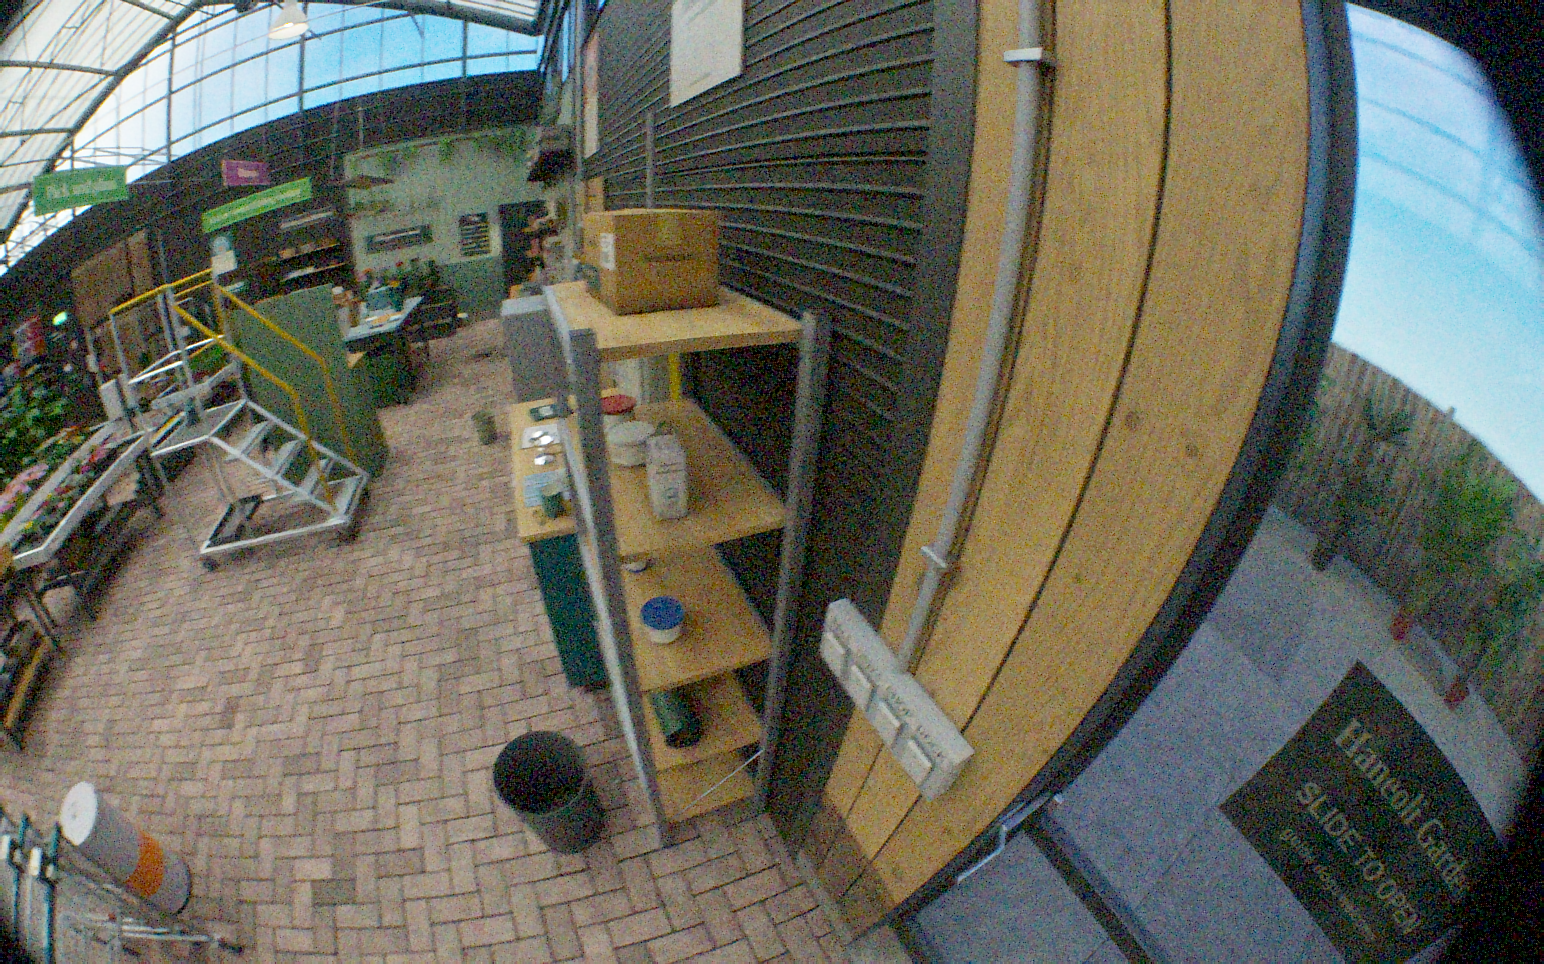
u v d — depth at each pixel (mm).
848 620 868
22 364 2915
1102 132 315
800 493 927
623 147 1848
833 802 1130
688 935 1261
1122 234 336
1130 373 368
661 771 1309
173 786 1162
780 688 1240
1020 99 358
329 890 1121
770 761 1452
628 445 1216
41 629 1369
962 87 433
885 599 801
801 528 974
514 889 1331
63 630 1499
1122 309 359
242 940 769
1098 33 268
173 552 2544
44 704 960
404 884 1245
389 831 1412
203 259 5212
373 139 5907
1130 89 270
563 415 1373
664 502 956
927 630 716
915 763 696
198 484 3418
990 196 461
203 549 2377
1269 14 116
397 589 2578
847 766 1031
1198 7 170
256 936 818
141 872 600
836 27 577
